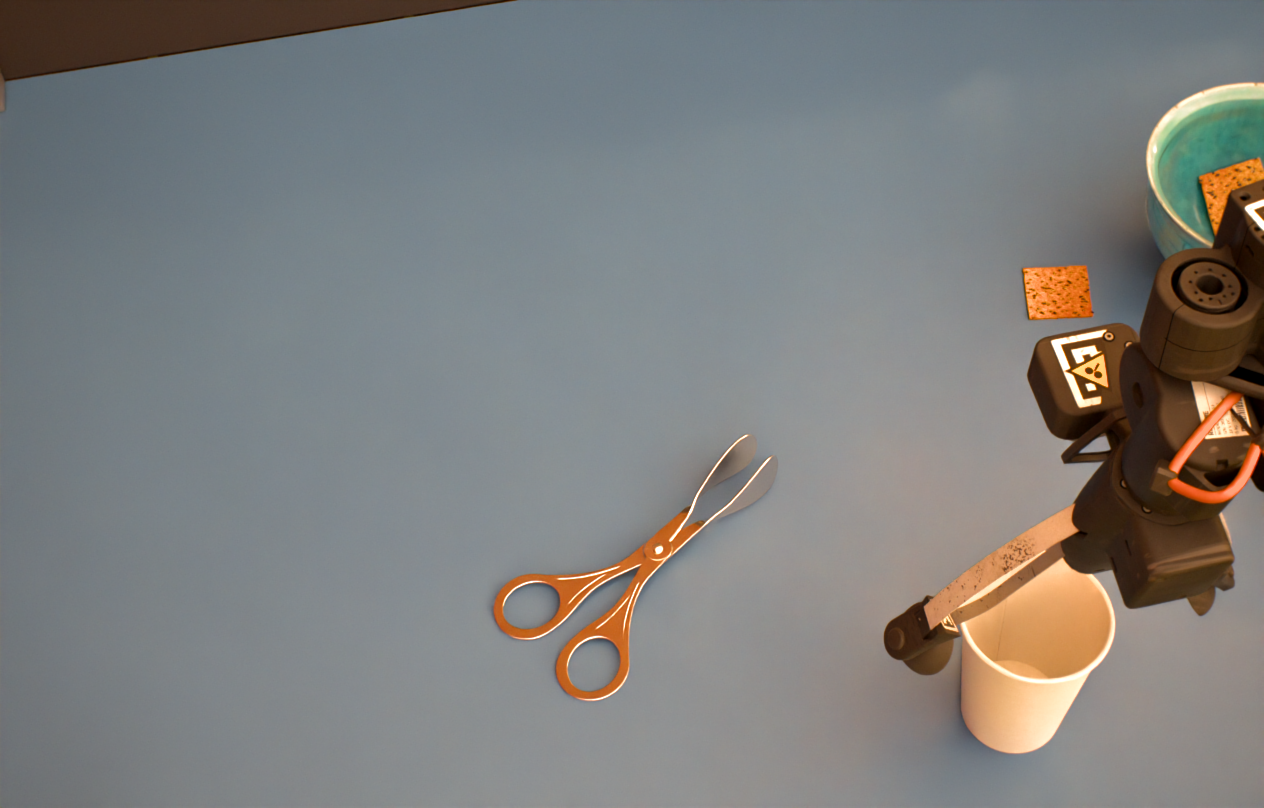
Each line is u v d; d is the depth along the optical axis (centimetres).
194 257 144.6
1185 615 124.0
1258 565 126.2
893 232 144.8
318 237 145.6
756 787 117.2
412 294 141.9
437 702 121.1
